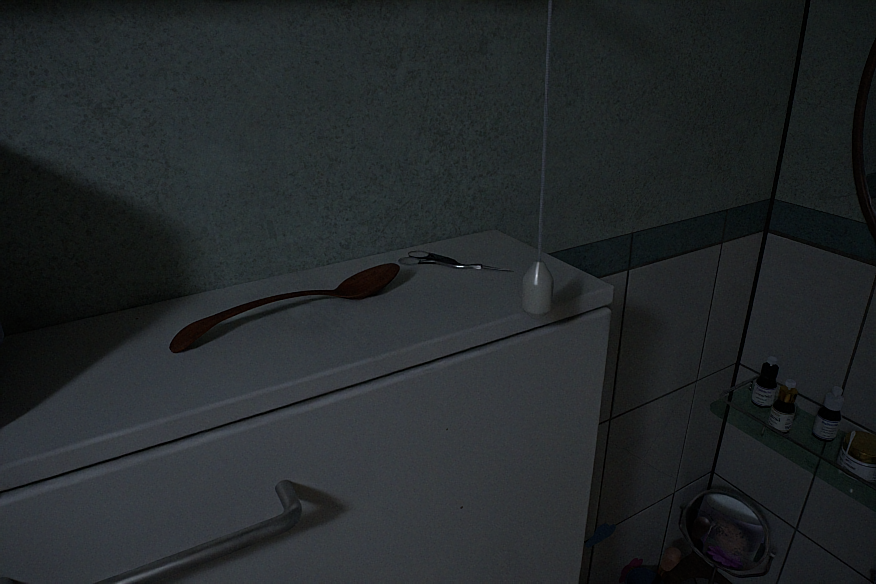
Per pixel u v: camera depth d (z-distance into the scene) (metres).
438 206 0.629
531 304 0.421
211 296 0.524
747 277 0.974
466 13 0.567
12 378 0.405
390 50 0.544
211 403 0.375
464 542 0.545
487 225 0.669
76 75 0.431
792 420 0.888
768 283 0.968
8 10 0.396
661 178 0.784
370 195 0.586
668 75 0.726
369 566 0.495
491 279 0.542
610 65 0.676
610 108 0.698
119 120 0.456
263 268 0.558
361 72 0.538
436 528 0.519
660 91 0.729
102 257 0.484
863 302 0.838
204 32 0.463
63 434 0.347
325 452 0.430
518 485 0.554
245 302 0.510
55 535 0.350
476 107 0.609
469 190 0.641
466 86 0.595
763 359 1.007
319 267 0.579
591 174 0.720
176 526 0.390
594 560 1.054
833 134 0.823
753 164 0.875
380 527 0.485
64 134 0.440
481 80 0.601
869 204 0.791
